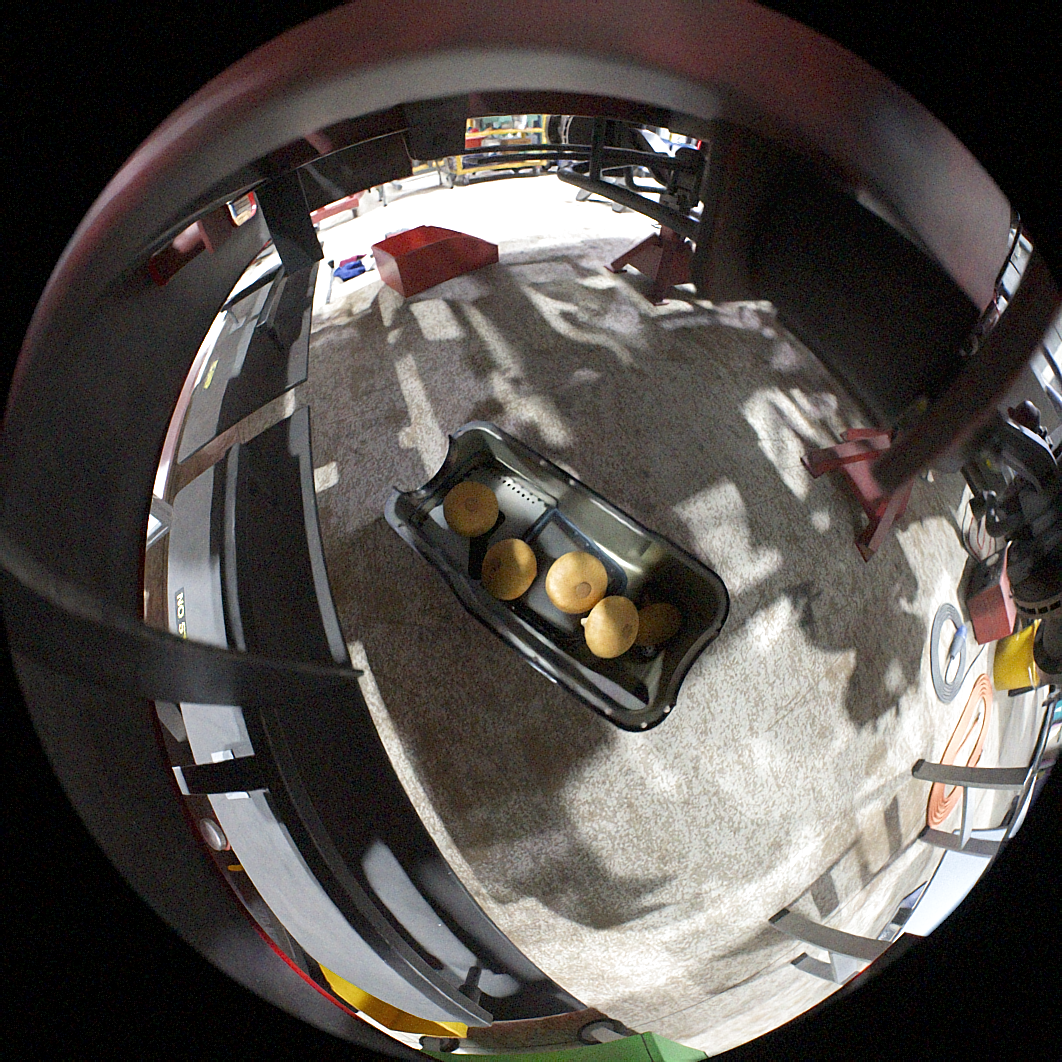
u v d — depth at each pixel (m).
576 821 0.455
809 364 0.979
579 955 0.295
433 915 0.168
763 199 0.077
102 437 0.133
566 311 0.994
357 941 0.126
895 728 0.472
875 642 0.575
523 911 0.359
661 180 0.768
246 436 0.782
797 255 0.080
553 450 0.759
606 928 0.335
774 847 0.394
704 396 0.852
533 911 0.359
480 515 0.532
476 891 0.377
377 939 0.095
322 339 0.961
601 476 0.734
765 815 0.435
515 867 0.409
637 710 0.390
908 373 0.064
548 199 1.656
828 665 0.562
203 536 0.322
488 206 1.579
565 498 0.526
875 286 0.060
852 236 0.058
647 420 0.805
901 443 0.068
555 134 0.848
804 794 0.443
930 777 0.313
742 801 0.455
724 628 0.604
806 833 0.396
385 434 0.773
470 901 0.182
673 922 0.331
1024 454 0.193
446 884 0.190
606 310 1.006
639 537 0.469
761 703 0.540
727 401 0.851
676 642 0.502
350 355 0.909
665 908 0.353
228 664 0.095
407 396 0.825
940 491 0.787
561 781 0.489
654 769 0.497
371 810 0.219
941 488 0.794
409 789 0.466
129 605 0.157
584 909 0.363
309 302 0.535
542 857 0.421
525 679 0.565
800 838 0.393
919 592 0.623
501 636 0.404
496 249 1.106
